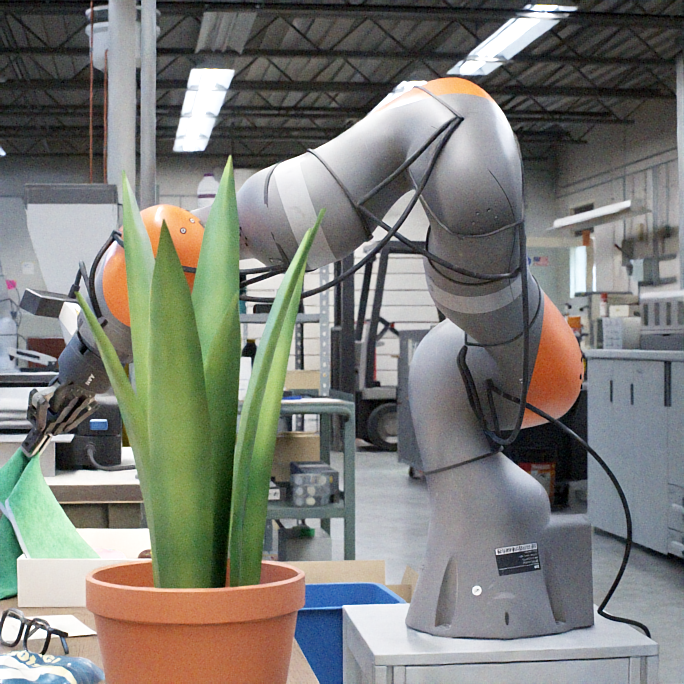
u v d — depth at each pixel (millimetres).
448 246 1893
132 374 2323
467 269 1939
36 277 16930
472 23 11170
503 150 1836
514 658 2041
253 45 12205
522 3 10670
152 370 1121
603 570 7188
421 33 11752
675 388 7274
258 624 1132
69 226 5601
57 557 1994
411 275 17419
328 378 5859
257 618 1124
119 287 1904
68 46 11918
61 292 5597
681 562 7399
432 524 2207
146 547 2227
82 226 5607
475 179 1818
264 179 1892
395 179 1922
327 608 2738
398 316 17389
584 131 16544
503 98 14725
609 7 10752
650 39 11753
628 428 7979
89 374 1954
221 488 1174
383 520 9279
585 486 11279
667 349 7484
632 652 2058
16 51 10422
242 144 16671
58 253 5596
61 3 8983
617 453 8163
